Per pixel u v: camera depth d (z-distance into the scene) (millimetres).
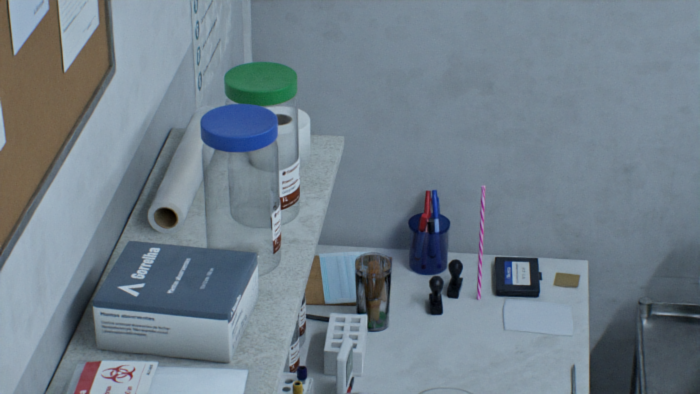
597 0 2882
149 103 2255
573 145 3022
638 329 2992
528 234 3123
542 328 2904
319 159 2305
